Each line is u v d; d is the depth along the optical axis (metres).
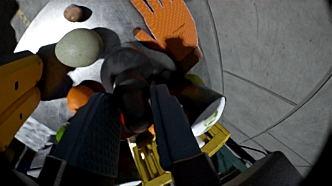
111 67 0.072
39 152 0.130
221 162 0.514
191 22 0.173
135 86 0.056
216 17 0.158
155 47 0.165
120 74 0.065
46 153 0.135
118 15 0.135
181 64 0.209
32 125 0.154
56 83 0.118
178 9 0.154
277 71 0.098
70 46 0.077
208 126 0.103
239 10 0.107
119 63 0.073
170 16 0.153
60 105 0.132
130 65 0.075
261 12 0.078
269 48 0.096
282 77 0.091
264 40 0.098
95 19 0.121
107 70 0.073
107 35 0.139
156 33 0.156
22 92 0.051
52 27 0.089
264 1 0.065
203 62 0.266
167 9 0.147
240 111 0.283
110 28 0.137
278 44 0.079
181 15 0.160
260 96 0.161
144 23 0.159
